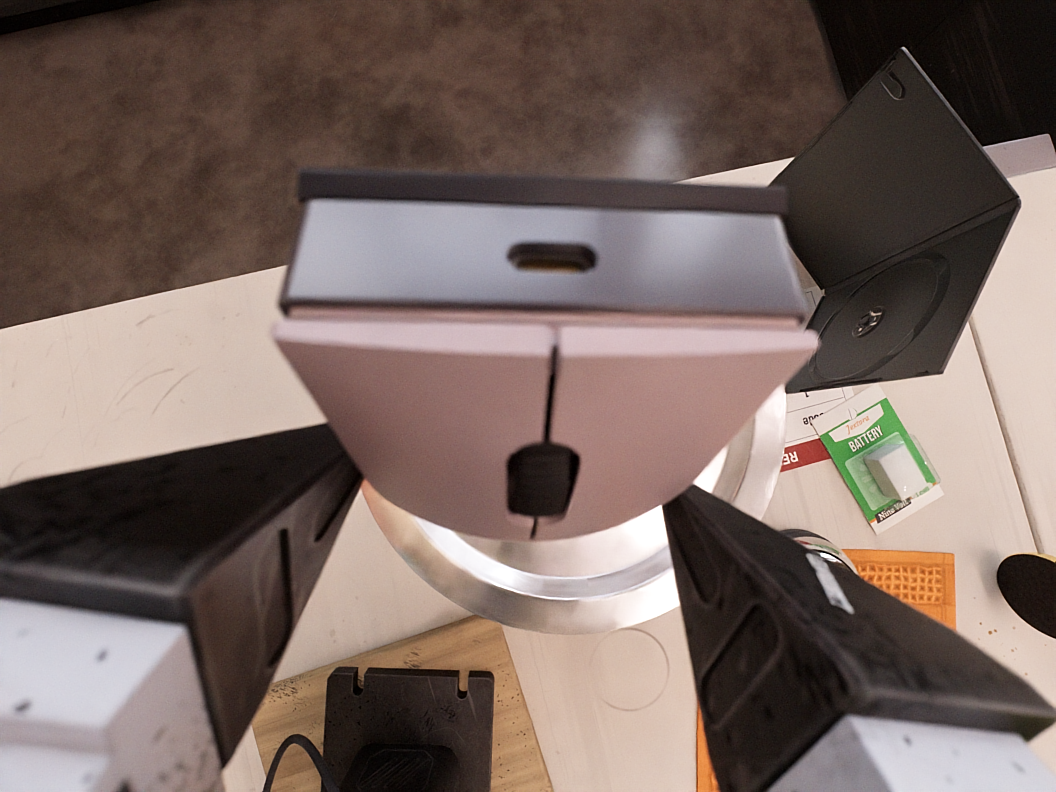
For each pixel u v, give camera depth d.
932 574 0.332
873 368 0.246
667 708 0.325
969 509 0.340
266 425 0.339
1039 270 0.357
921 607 0.330
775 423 0.233
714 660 0.065
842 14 1.277
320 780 0.306
